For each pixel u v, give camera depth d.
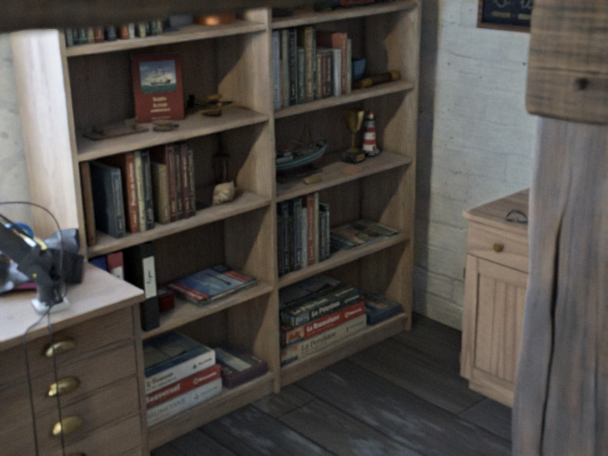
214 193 3.393
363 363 3.940
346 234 4.028
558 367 1.714
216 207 3.360
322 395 3.700
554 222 1.646
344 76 3.617
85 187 2.945
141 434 2.765
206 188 3.574
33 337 2.391
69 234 2.791
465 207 4.021
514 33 3.643
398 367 3.906
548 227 1.658
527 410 1.799
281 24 3.277
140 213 3.107
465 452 3.328
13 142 3.040
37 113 2.922
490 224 3.380
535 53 1.558
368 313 4.077
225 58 3.444
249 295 3.489
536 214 1.671
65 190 2.911
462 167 3.987
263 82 3.316
